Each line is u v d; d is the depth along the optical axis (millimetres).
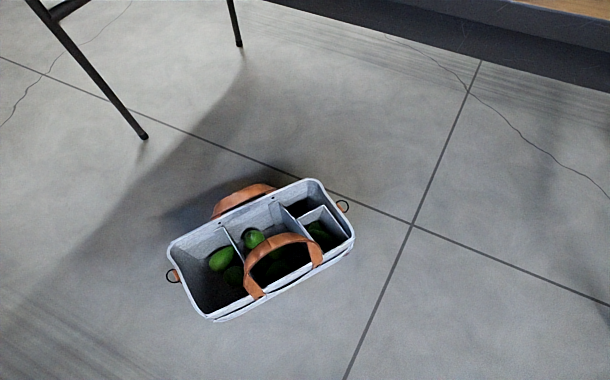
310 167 1010
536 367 729
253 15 1422
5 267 865
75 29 1391
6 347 768
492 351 746
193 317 794
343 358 744
